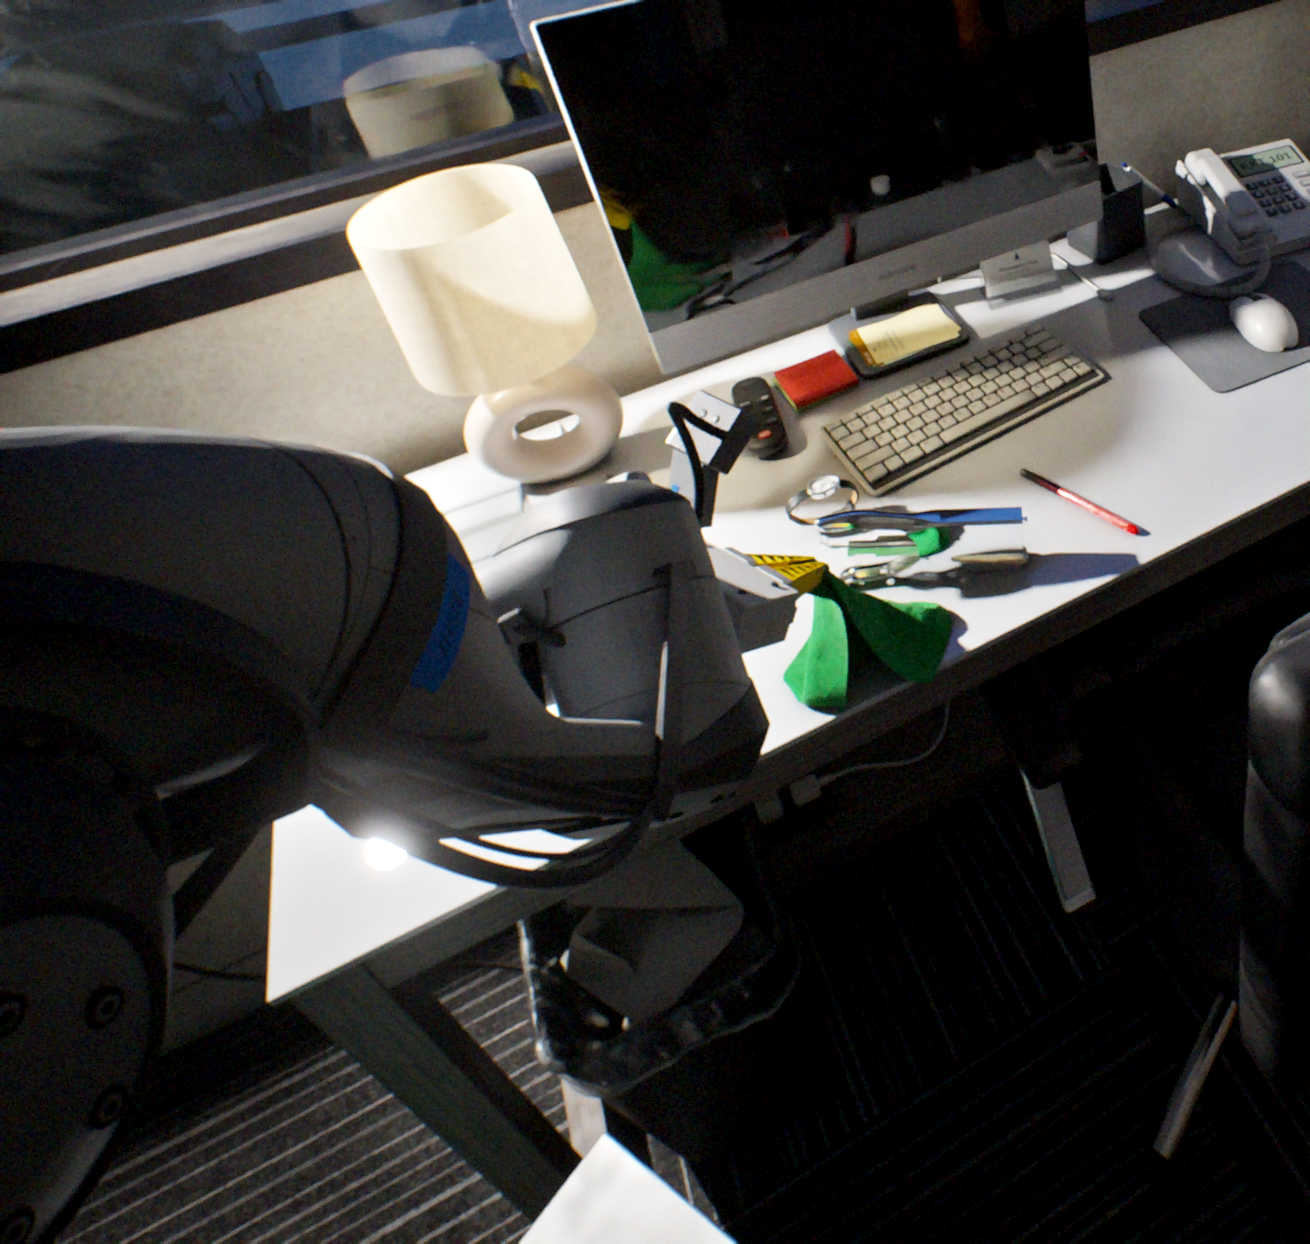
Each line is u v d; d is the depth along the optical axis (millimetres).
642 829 480
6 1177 198
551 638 551
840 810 1522
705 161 1066
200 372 1077
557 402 1108
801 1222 1237
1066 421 1176
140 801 262
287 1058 1423
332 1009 782
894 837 1529
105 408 1051
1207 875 982
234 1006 1459
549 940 1182
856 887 1549
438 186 1055
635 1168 748
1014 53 1181
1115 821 1073
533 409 1102
